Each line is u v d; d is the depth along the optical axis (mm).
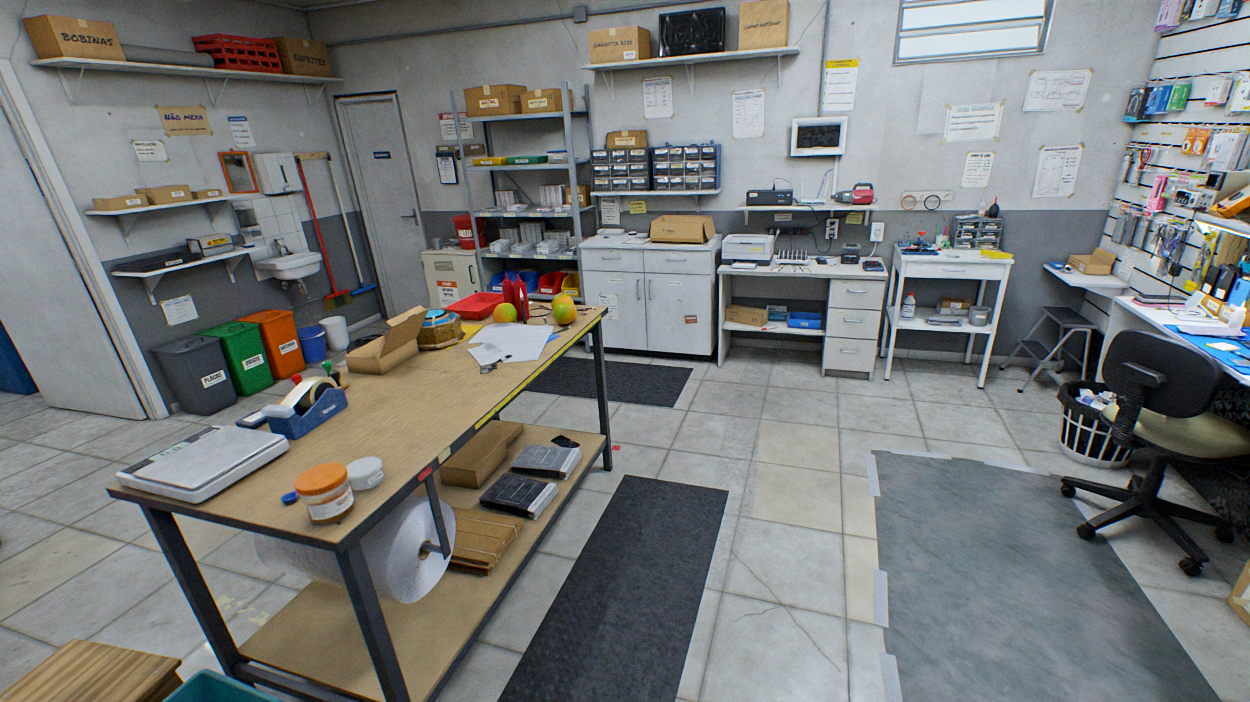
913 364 3836
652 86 3770
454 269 4393
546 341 2136
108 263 3289
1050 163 3241
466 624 1716
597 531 2401
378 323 5271
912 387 3517
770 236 3738
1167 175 2728
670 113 3801
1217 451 1911
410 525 1525
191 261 3482
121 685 1373
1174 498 2427
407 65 4282
